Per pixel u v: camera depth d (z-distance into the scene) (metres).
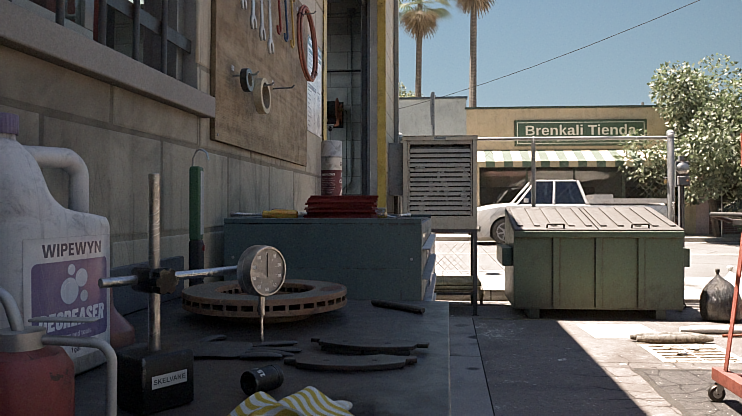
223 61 1.634
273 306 1.040
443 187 6.242
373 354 0.826
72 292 0.699
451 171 6.238
